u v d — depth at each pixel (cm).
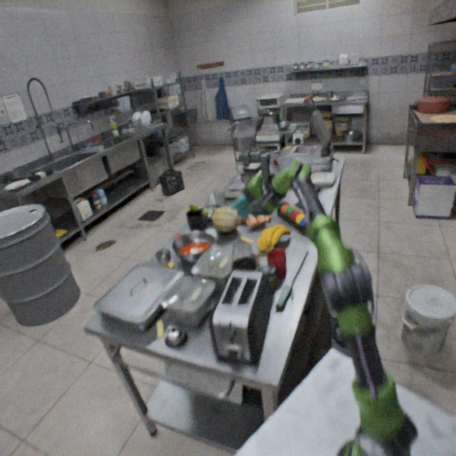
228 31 573.5
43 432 173.5
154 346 110.7
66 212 423.8
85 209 387.7
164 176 462.7
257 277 108.9
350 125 571.6
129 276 138.7
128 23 499.9
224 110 646.7
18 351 233.8
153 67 571.9
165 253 162.2
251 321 92.7
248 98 623.7
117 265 326.3
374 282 249.5
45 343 238.6
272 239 149.1
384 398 50.3
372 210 352.5
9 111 342.1
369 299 49.8
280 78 580.5
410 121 360.9
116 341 117.5
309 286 127.5
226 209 168.8
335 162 249.5
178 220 398.4
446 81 476.0
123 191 462.5
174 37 618.5
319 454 72.8
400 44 477.5
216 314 96.2
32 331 252.4
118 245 363.5
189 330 115.5
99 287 296.3
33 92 366.9
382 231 312.3
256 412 149.1
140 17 524.1
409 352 187.8
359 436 55.7
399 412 52.2
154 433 164.5
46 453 162.7
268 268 124.4
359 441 56.3
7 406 191.4
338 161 243.9
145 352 112.4
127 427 171.7
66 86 409.0
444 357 180.2
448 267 249.7
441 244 278.3
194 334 113.5
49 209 405.4
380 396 50.3
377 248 288.8
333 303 50.2
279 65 569.4
